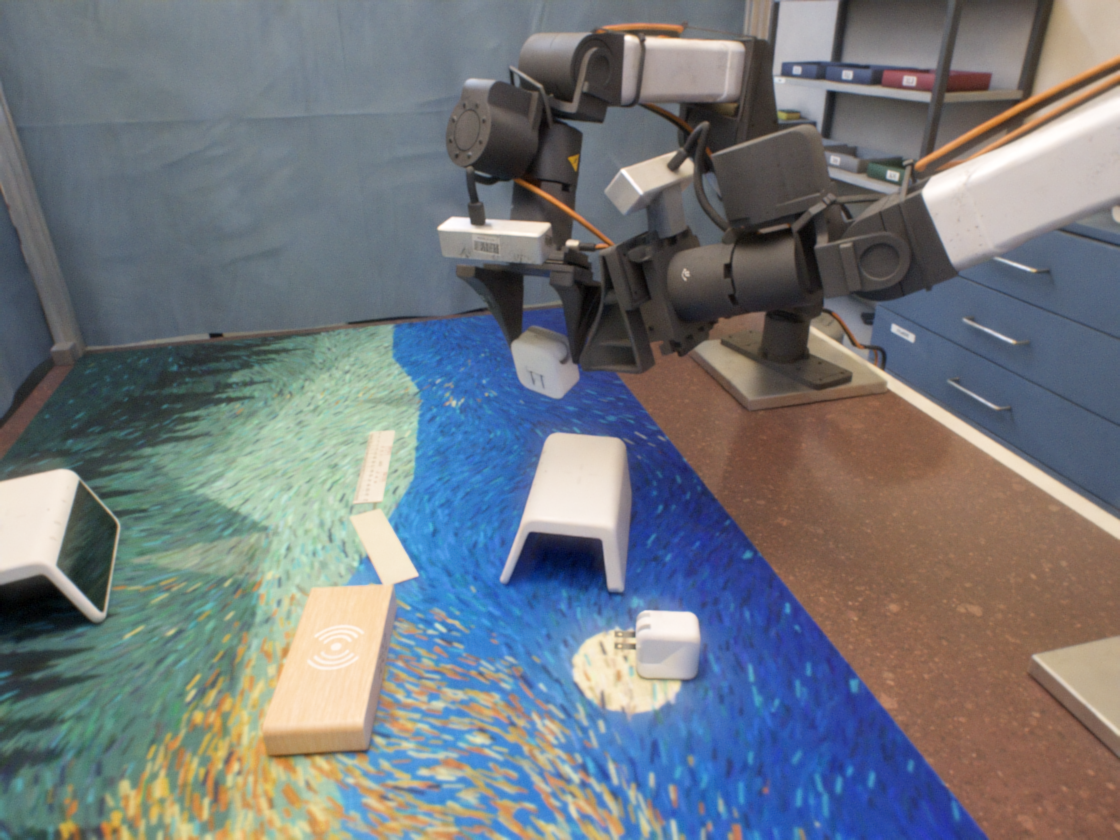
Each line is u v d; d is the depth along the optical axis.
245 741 0.549
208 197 1.182
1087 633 0.634
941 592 0.681
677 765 0.526
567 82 0.636
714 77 0.764
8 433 0.977
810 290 0.537
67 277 1.187
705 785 0.512
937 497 0.814
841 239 0.502
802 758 0.529
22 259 1.142
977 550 0.733
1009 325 1.683
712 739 0.544
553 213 0.665
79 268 1.181
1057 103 2.041
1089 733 0.546
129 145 1.137
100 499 0.834
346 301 1.308
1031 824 0.486
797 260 0.530
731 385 1.038
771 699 0.575
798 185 0.516
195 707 0.577
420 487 0.845
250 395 1.063
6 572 0.609
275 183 1.193
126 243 1.191
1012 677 0.593
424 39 1.162
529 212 0.664
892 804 0.498
